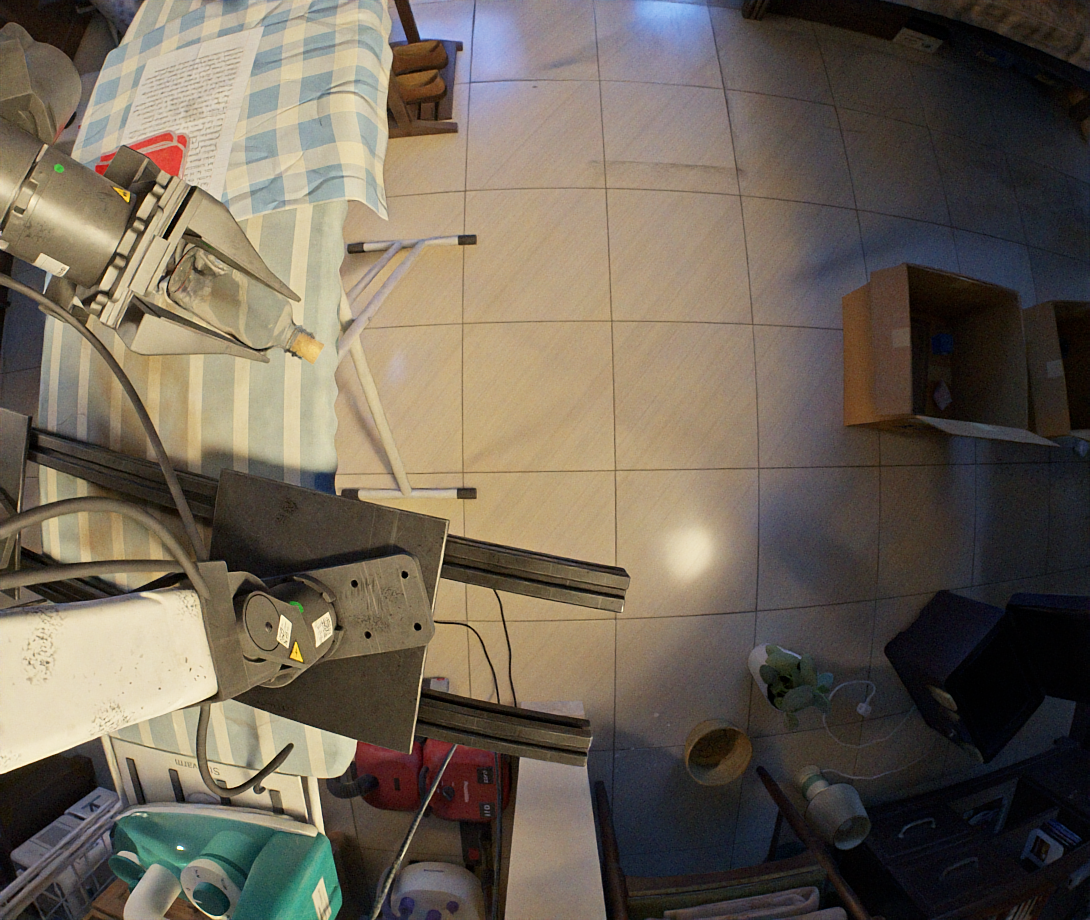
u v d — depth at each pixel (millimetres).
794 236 1289
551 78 1289
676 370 1289
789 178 1289
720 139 1289
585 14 1290
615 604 359
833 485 1289
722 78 1291
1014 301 1009
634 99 1289
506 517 1289
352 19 386
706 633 1289
